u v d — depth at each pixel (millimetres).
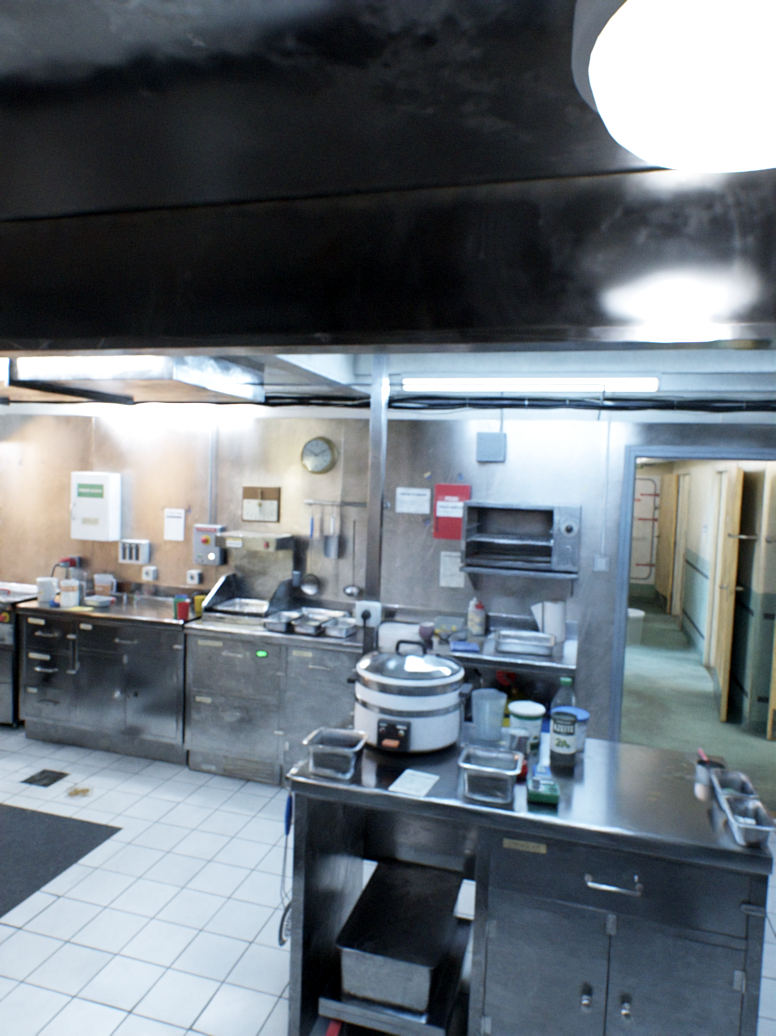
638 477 10477
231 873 3098
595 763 2242
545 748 2353
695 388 3590
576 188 671
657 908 1819
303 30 466
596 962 1870
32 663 4418
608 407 3155
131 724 4235
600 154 626
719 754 4685
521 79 514
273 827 3511
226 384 2560
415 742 2218
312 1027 2244
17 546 5107
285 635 3843
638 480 10605
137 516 4811
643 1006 1842
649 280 657
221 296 781
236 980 2450
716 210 638
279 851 3291
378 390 2546
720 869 1772
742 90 387
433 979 2086
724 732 5109
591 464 3963
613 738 3999
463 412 4151
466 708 4223
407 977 2075
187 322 794
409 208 717
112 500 4753
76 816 3549
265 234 762
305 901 2123
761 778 4321
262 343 729
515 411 4066
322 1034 2228
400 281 723
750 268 633
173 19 459
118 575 4878
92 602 4411
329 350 731
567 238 675
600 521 3964
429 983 2064
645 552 10631
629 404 3110
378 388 2546
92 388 2590
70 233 831
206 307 787
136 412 4772
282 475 4493
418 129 593
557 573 3644
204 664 4016
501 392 4060
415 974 2067
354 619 4033
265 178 704
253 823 3543
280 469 4495
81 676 4319
